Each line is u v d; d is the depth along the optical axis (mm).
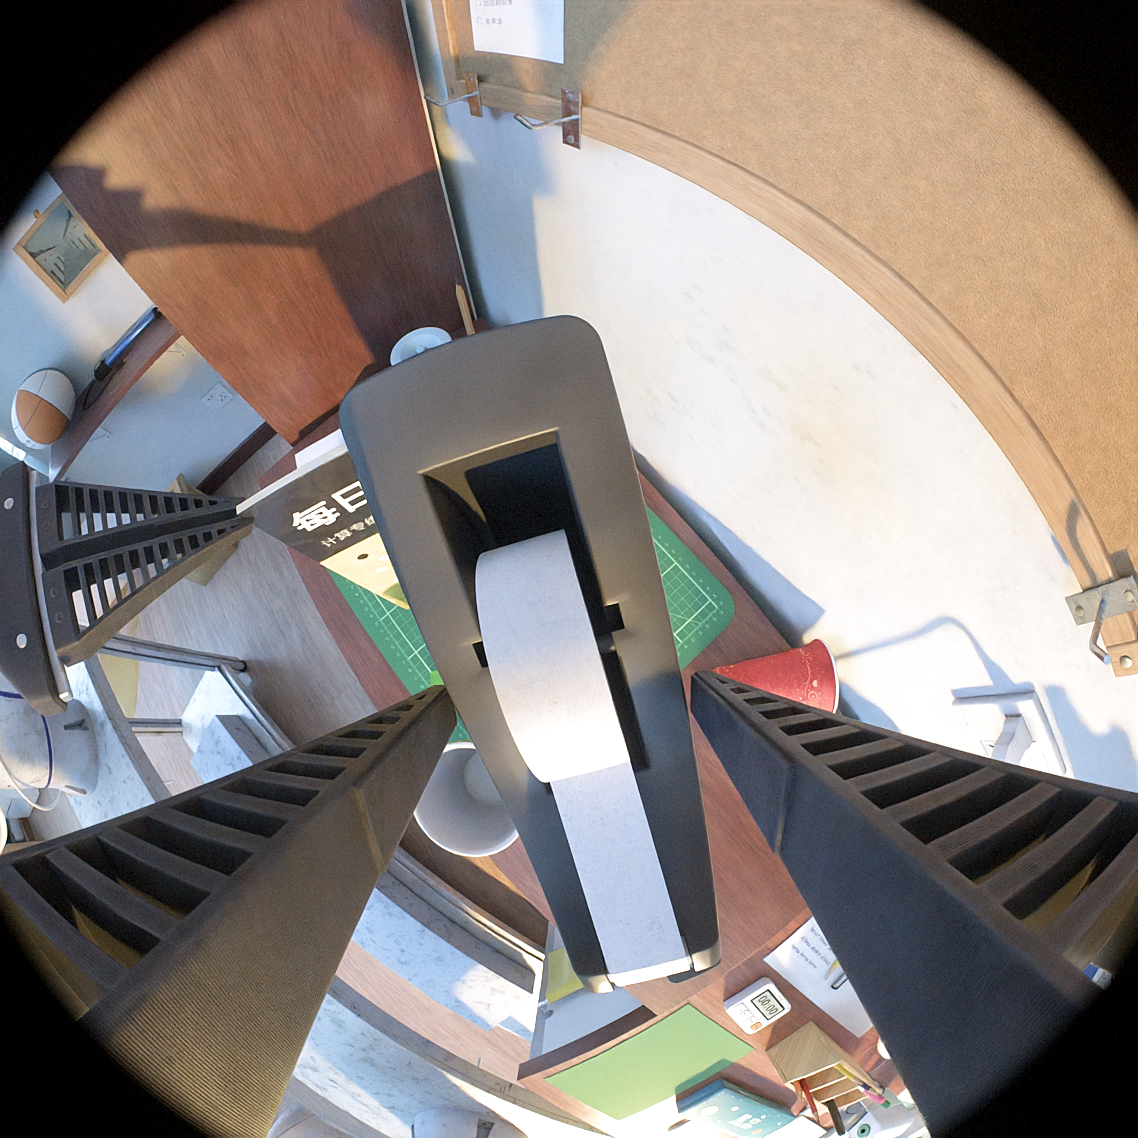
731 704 81
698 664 425
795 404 252
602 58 126
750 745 68
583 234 289
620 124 160
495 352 73
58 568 100
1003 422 120
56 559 104
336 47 132
